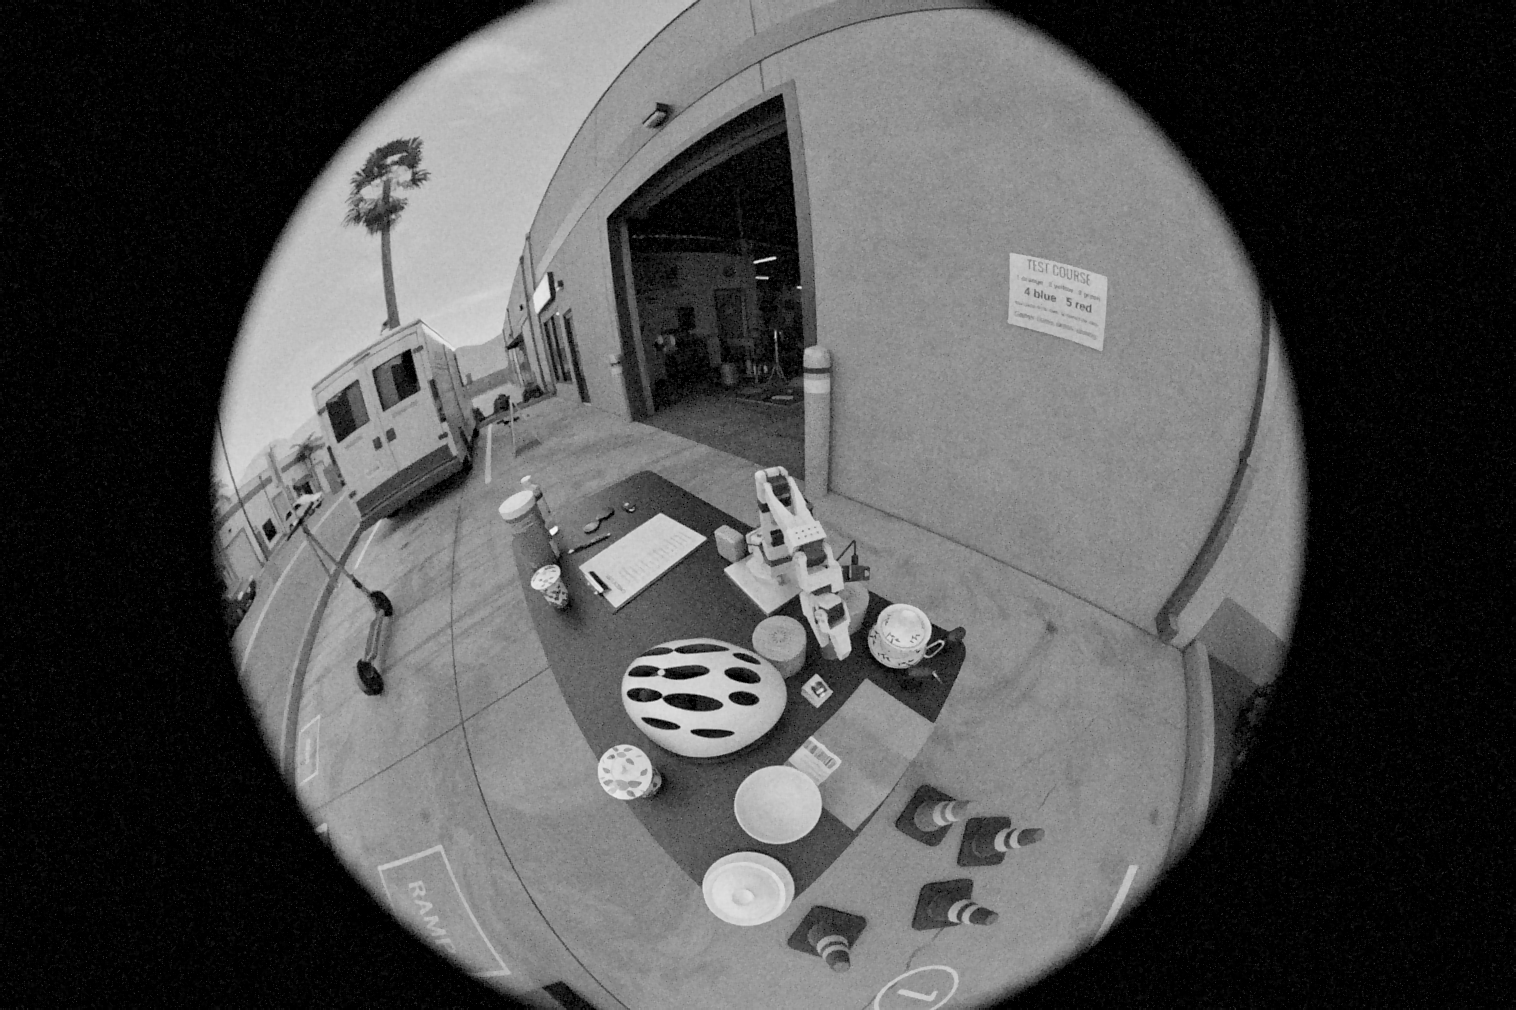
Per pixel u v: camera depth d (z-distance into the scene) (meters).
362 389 1.508
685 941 0.282
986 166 0.604
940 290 1.175
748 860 0.232
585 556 0.789
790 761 0.360
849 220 1.258
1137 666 0.680
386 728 0.579
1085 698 0.730
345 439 1.458
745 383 5.857
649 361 6.120
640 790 0.268
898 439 1.777
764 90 0.861
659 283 5.463
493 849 0.387
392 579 1.637
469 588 1.633
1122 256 0.392
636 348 3.953
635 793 0.264
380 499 2.096
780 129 1.343
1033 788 0.540
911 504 1.905
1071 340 0.814
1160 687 0.493
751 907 0.151
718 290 6.537
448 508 2.744
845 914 0.361
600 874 0.463
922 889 0.376
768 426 3.652
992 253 0.883
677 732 0.333
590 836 0.588
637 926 0.307
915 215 1.018
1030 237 0.700
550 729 0.940
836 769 0.335
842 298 1.573
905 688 0.441
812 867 0.223
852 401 1.886
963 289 1.090
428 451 2.580
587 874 0.449
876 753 0.350
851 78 0.568
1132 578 0.872
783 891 0.172
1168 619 0.601
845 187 1.137
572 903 0.320
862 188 1.087
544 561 0.735
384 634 1.118
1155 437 0.621
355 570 1.681
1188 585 0.502
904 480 1.870
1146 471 0.709
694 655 0.402
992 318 1.064
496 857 0.362
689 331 6.504
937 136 0.634
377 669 0.860
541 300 5.612
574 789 0.739
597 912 0.318
